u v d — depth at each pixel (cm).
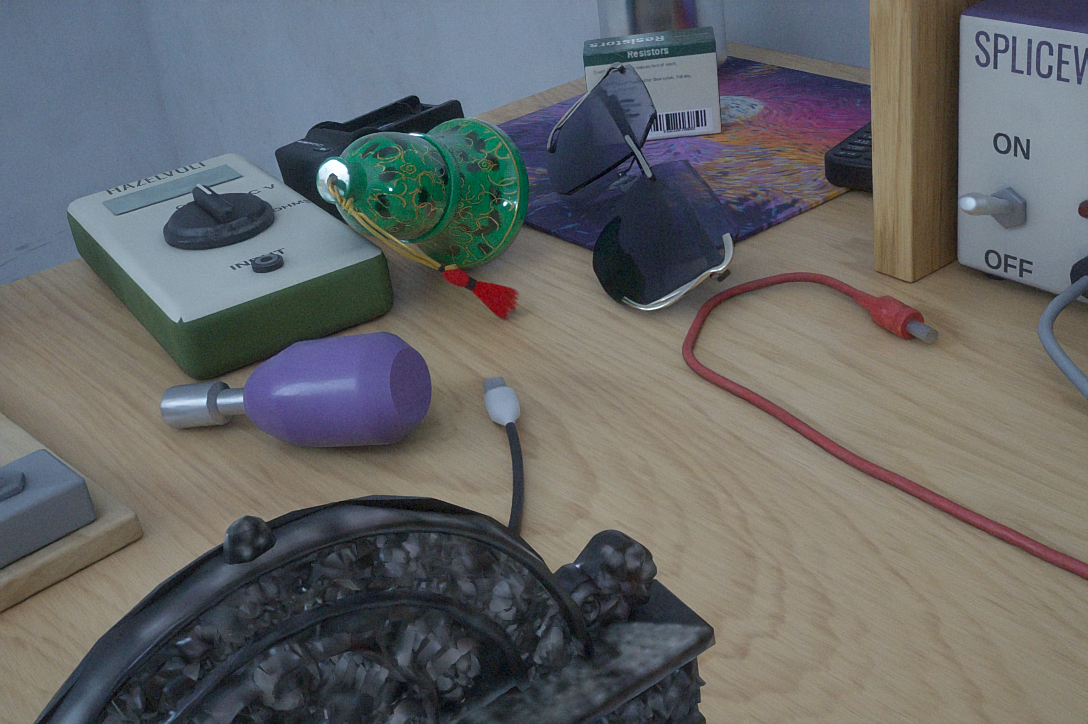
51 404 51.8
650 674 16.0
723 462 42.5
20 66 155.5
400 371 43.7
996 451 41.1
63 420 50.6
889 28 47.5
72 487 41.4
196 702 13.3
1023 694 32.3
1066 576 35.8
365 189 51.1
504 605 15.3
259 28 137.3
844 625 35.2
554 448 44.5
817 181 60.4
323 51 128.1
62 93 159.2
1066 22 43.9
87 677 12.8
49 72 157.6
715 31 72.5
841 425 43.5
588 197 62.2
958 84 49.3
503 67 105.2
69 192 163.2
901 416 43.5
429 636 15.0
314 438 44.6
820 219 57.4
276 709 14.1
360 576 14.1
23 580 40.6
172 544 42.5
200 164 64.7
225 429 48.4
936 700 32.5
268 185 60.9
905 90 47.9
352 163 50.8
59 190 162.4
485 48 106.2
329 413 43.6
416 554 14.3
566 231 59.1
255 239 55.5
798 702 33.1
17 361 55.5
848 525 38.9
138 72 163.8
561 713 15.6
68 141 161.3
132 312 56.7
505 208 55.5
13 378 54.2
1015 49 45.4
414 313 54.6
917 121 48.5
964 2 48.1
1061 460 40.3
